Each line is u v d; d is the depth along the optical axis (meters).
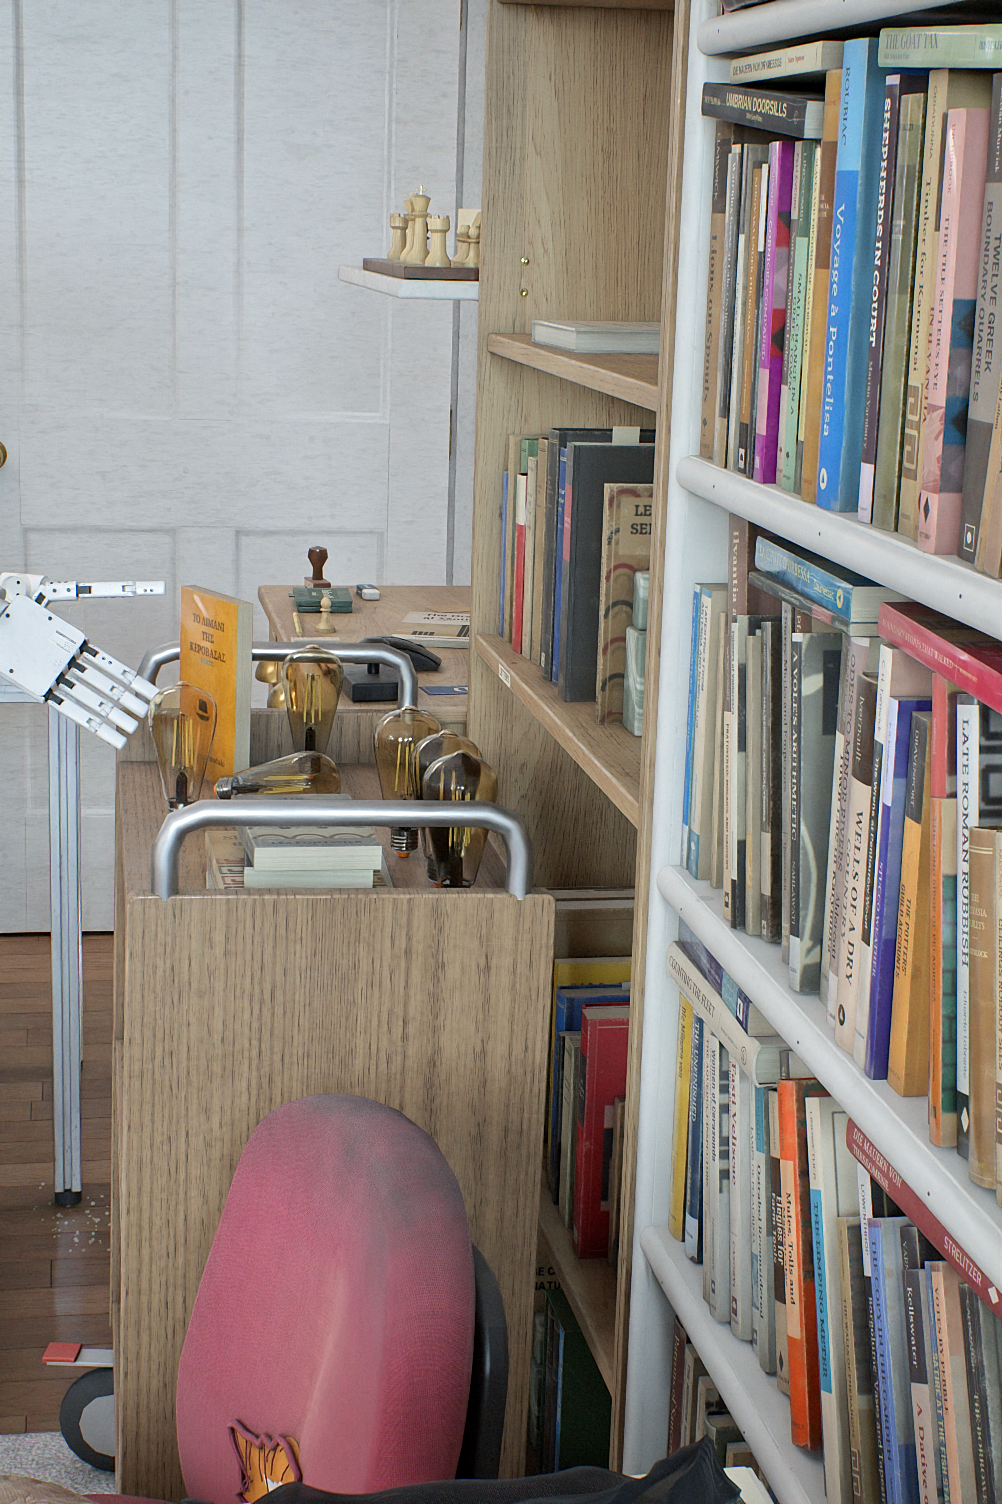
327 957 1.838
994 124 1.121
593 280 2.448
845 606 1.316
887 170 1.255
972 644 1.182
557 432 2.212
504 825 1.837
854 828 1.313
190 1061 1.838
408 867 2.114
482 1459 1.423
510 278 2.432
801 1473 1.429
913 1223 1.293
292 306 4.320
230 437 4.347
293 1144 1.596
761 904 1.535
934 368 1.177
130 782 2.374
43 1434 2.684
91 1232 3.225
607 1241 2.138
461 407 4.446
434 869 2.041
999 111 1.114
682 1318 1.652
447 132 4.278
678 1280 1.687
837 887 1.359
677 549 1.659
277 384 4.348
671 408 1.696
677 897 1.656
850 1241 1.344
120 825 2.480
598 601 2.155
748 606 1.579
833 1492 1.368
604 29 2.392
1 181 4.185
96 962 4.367
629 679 2.048
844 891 1.333
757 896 1.541
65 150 4.199
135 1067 1.832
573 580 2.146
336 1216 1.526
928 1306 1.231
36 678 2.309
